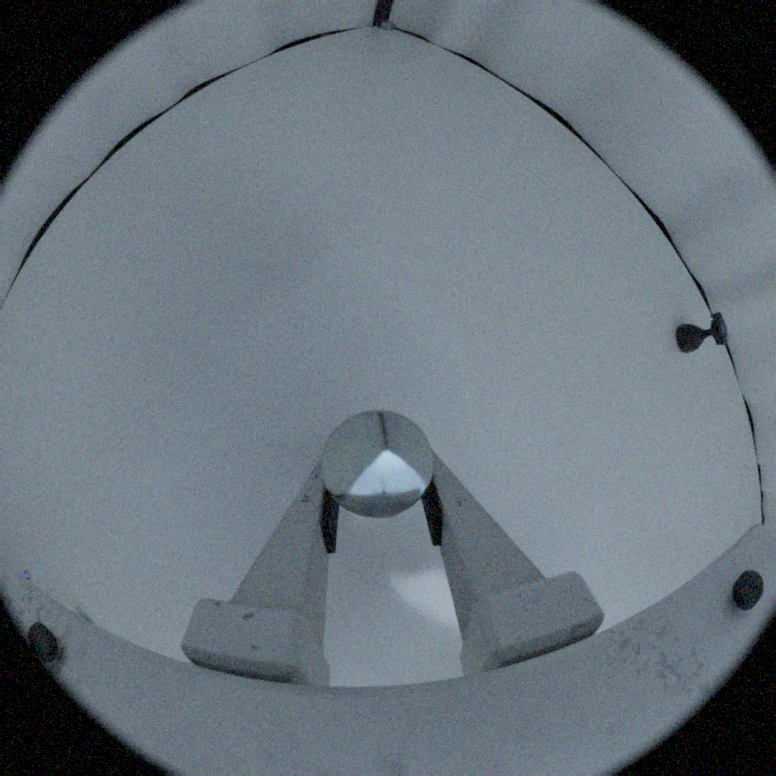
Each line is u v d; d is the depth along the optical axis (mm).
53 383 204
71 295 214
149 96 197
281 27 232
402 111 290
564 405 287
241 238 250
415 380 265
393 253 271
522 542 270
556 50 222
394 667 240
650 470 305
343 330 259
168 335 234
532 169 311
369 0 234
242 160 255
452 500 68
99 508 207
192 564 221
